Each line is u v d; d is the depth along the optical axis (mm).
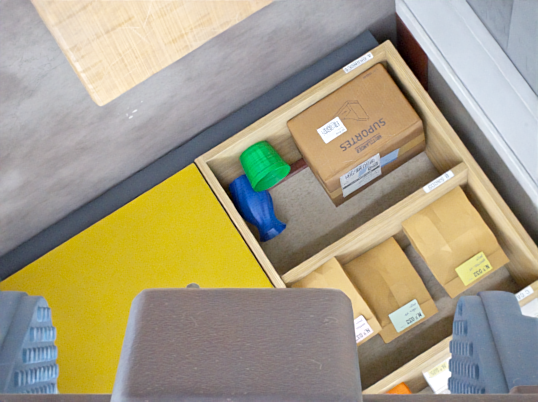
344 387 181
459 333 273
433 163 3421
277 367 186
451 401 221
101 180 3124
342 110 3190
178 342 192
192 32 630
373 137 3163
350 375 185
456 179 3116
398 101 3176
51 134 2798
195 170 3144
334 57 3227
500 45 3094
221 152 3150
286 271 3396
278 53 3072
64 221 3183
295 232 3421
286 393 180
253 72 3084
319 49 3178
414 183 3425
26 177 2901
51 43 2497
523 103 3066
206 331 195
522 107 3064
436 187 3085
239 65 3013
